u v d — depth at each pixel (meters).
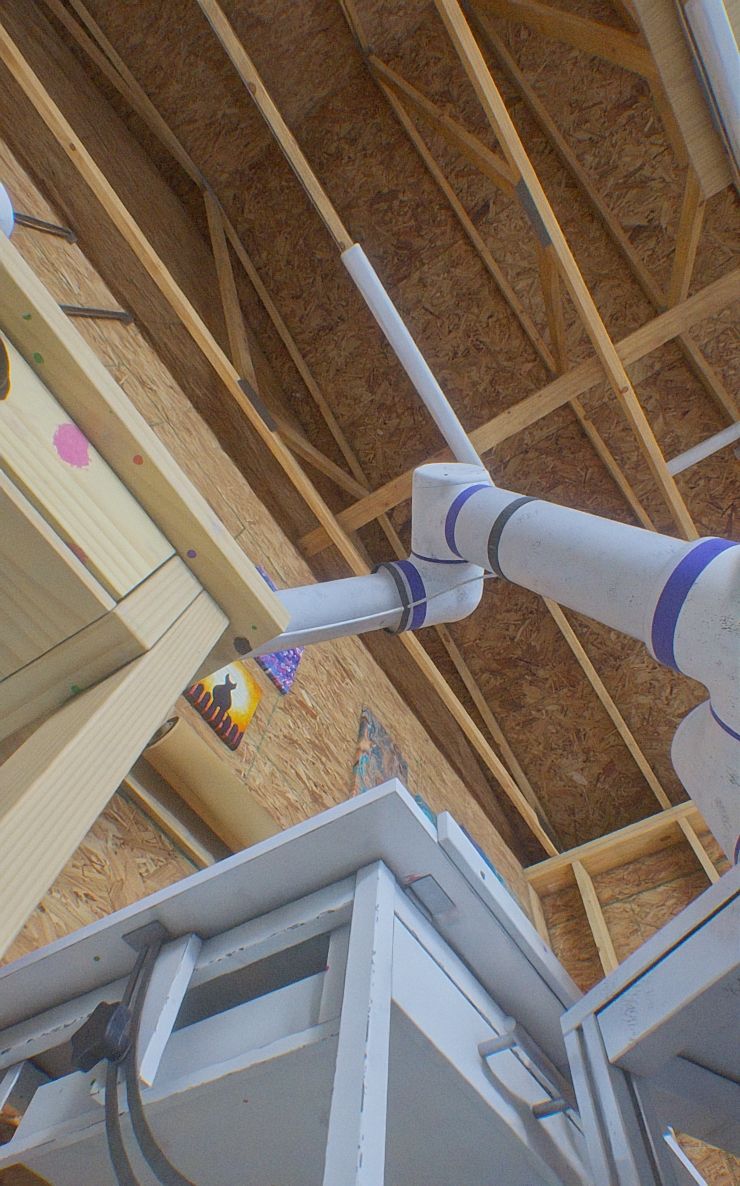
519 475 3.335
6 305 0.449
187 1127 0.502
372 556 3.561
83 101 3.017
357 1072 0.365
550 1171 0.506
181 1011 0.608
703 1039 0.497
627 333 3.189
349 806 0.506
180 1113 0.494
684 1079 0.484
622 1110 0.426
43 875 0.276
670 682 3.123
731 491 3.052
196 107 3.548
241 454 2.487
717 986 0.416
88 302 1.933
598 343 2.123
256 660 1.728
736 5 1.822
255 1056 0.445
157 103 3.500
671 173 3.136
